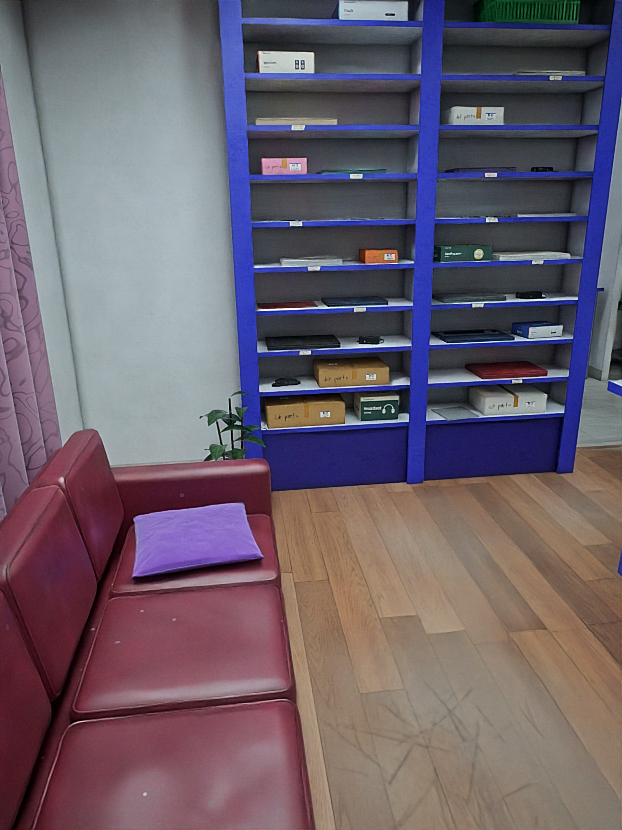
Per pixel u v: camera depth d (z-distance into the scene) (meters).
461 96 2.977
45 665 1.216
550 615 2.186
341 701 1.816
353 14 2.584
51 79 2.746
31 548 1.244
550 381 3.197
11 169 1.917
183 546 1.735
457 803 1.496
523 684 1.869
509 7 2.860
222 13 2.477
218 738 1.165
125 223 2.975
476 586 2.363
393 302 3.089
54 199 2.902
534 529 2.780
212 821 1.008
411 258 3.072
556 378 3.196
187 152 2.911
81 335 3.117
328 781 1.560
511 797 1.509
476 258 2.980
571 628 2.115
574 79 2.740
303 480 3.214
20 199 1.966
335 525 2.848
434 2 2.561
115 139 2.855
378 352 3.335
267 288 3.151
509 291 3.320
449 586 2.366
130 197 2.942
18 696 1.068
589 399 4.683
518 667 1.939
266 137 2.881
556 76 2.726
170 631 1.484
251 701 1.289
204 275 3.100
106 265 3.025
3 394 1.746
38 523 1.325
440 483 3.271
